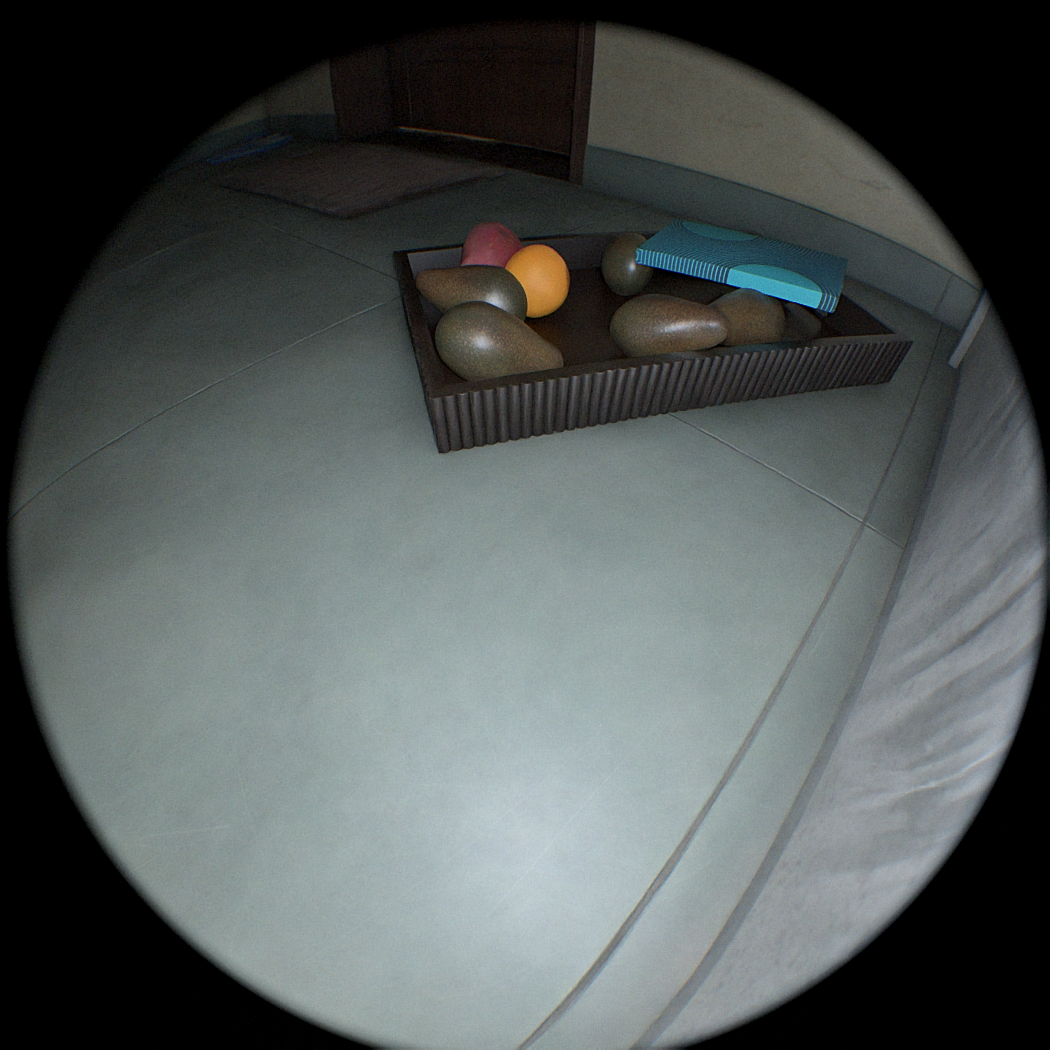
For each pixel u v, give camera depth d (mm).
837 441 402
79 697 244
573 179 883
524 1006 172
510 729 248
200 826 210
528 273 432
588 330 473
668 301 384
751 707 257
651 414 411
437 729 247
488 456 377
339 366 454
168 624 278
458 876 205
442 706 255
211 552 313
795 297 397
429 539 324
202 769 227
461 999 173
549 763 238
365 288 563
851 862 134
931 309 595
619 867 208
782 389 431
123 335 512
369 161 974
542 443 388
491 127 1118
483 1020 168
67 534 320
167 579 299
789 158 610
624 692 262
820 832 169
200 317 528
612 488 358
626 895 201
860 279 647
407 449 380
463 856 210
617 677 267
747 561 319
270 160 1122
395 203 779
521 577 307
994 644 134
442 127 1216
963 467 279
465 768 235
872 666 236
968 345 476
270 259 635
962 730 124
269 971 172
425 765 236
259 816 216
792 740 245
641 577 309
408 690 259
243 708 249
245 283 584
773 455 387
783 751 241
